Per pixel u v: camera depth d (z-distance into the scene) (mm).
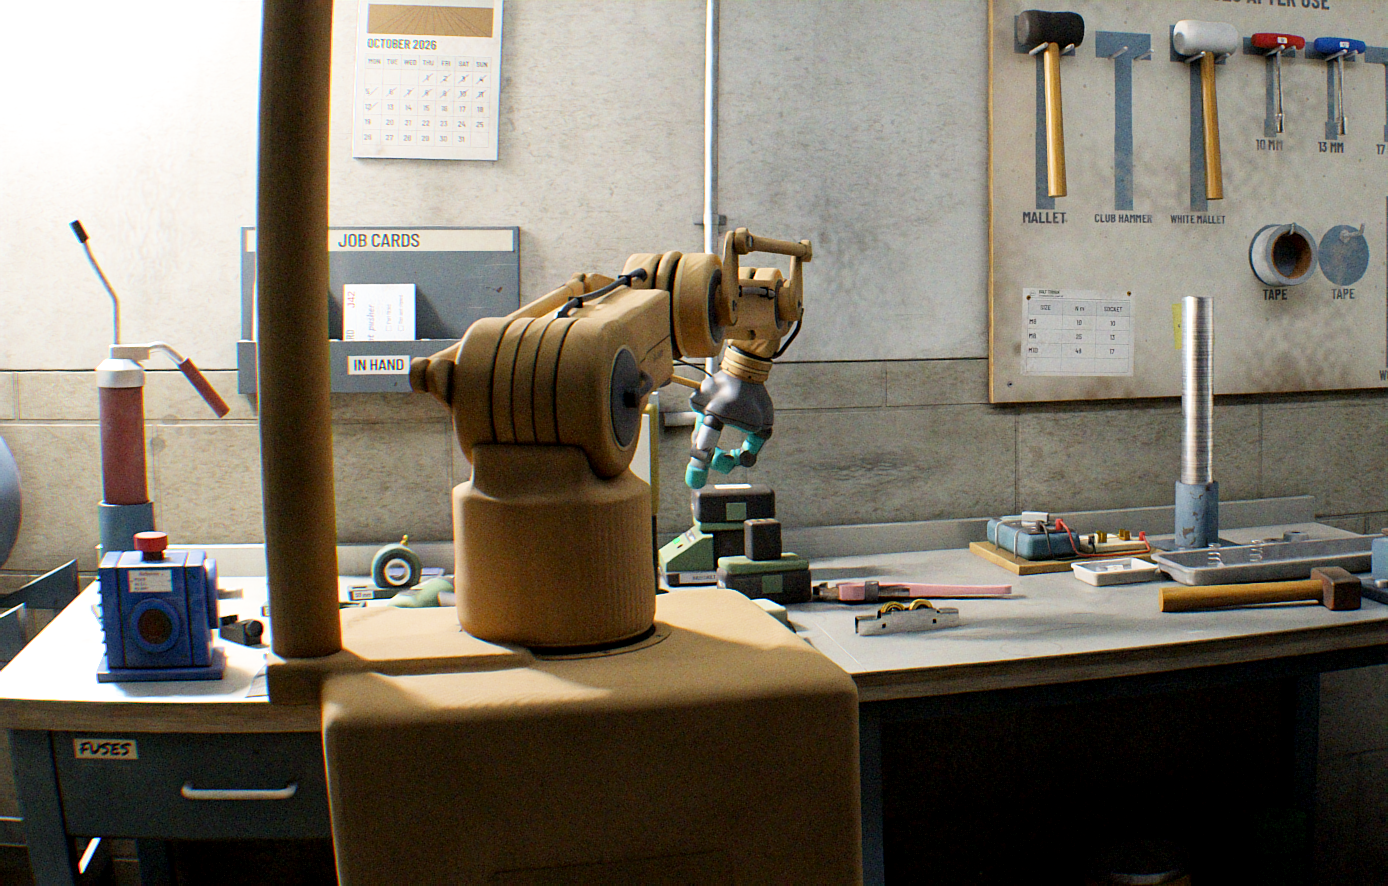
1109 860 2342
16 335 1986
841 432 2439
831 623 1949
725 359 1920
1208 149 2576
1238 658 1882
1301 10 2705
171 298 2075
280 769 1514
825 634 1889
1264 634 1891
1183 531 2435
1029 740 2556
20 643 1649
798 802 1015
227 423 2106
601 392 1082
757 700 1005
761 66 2388
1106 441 2599
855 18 2441
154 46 2059
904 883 2480
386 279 2187
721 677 1020
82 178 2022
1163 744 2644
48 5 1995
